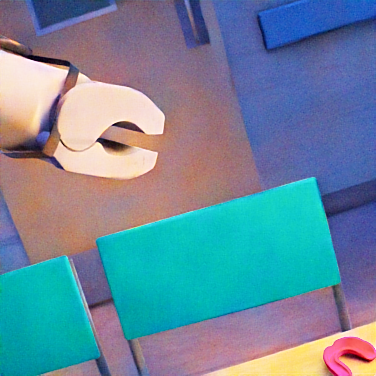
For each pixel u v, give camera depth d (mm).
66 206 2599
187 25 2392
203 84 2471
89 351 1218
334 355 836
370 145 2801
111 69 2429
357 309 2180
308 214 1197
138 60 2425
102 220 2628
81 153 456
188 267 1223
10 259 2720
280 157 2793
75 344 1215
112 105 469
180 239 1216
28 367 1218
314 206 1195
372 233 2626
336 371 800
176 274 1226
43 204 2589
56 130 435
